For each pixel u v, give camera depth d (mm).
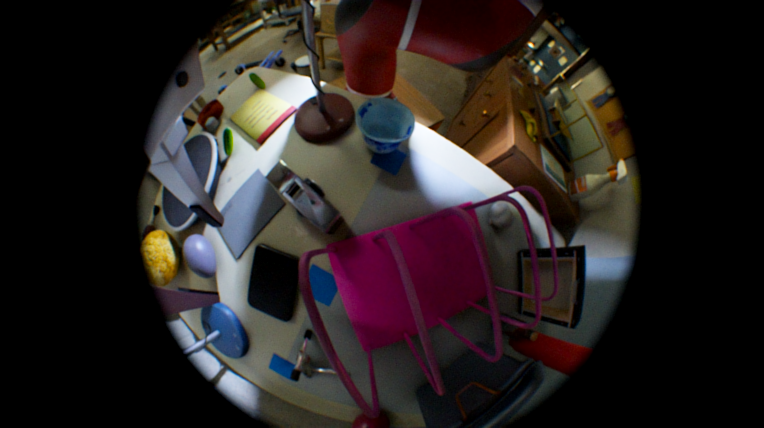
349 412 141
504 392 84
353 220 237
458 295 221
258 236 200
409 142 287
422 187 269
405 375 186
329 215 171
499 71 536
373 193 251
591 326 121
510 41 128
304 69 911
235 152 218
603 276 158
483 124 529
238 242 187
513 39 124
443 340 214
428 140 297
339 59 1119
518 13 78
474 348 114
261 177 218
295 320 183
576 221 322
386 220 245
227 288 165
